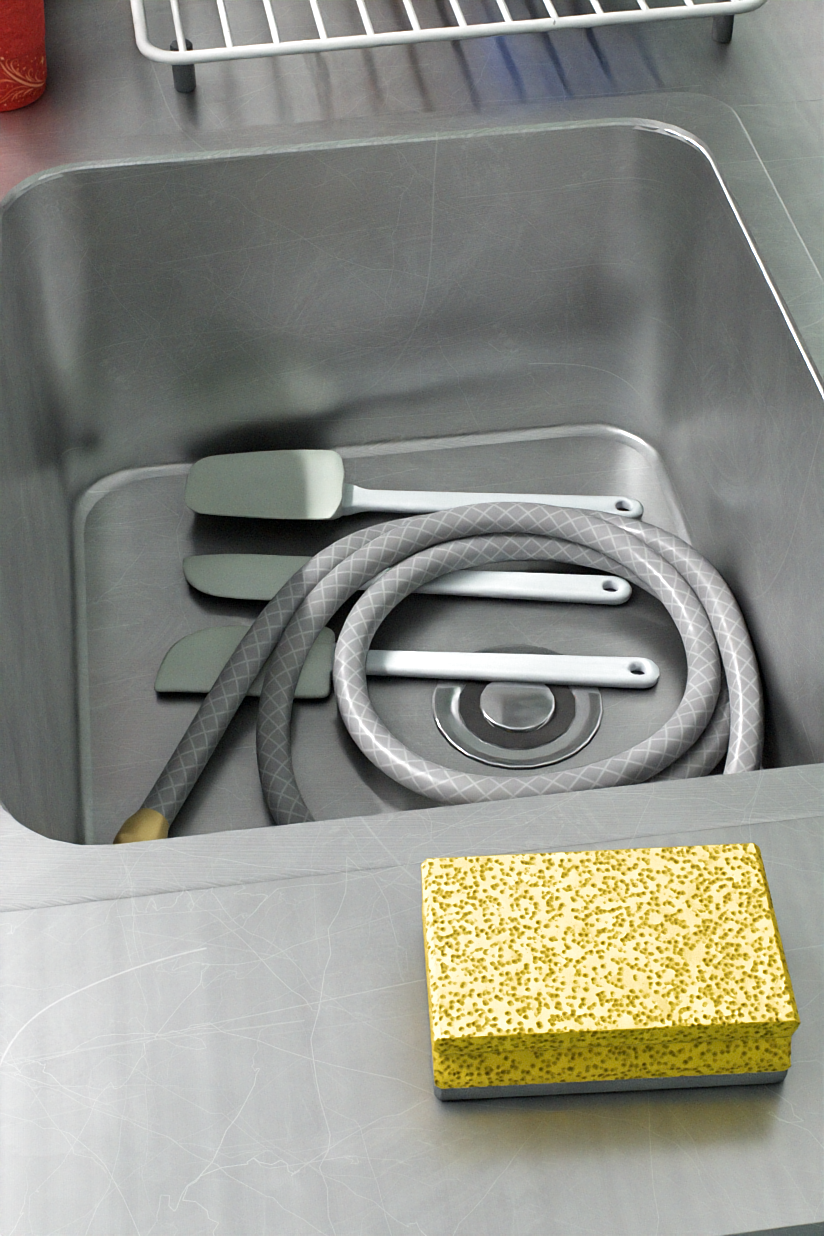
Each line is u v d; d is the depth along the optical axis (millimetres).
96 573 1068
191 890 664
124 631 1035
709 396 1029
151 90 1055
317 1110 603
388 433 1137
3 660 768
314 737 979
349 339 1091
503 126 1021
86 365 1072
